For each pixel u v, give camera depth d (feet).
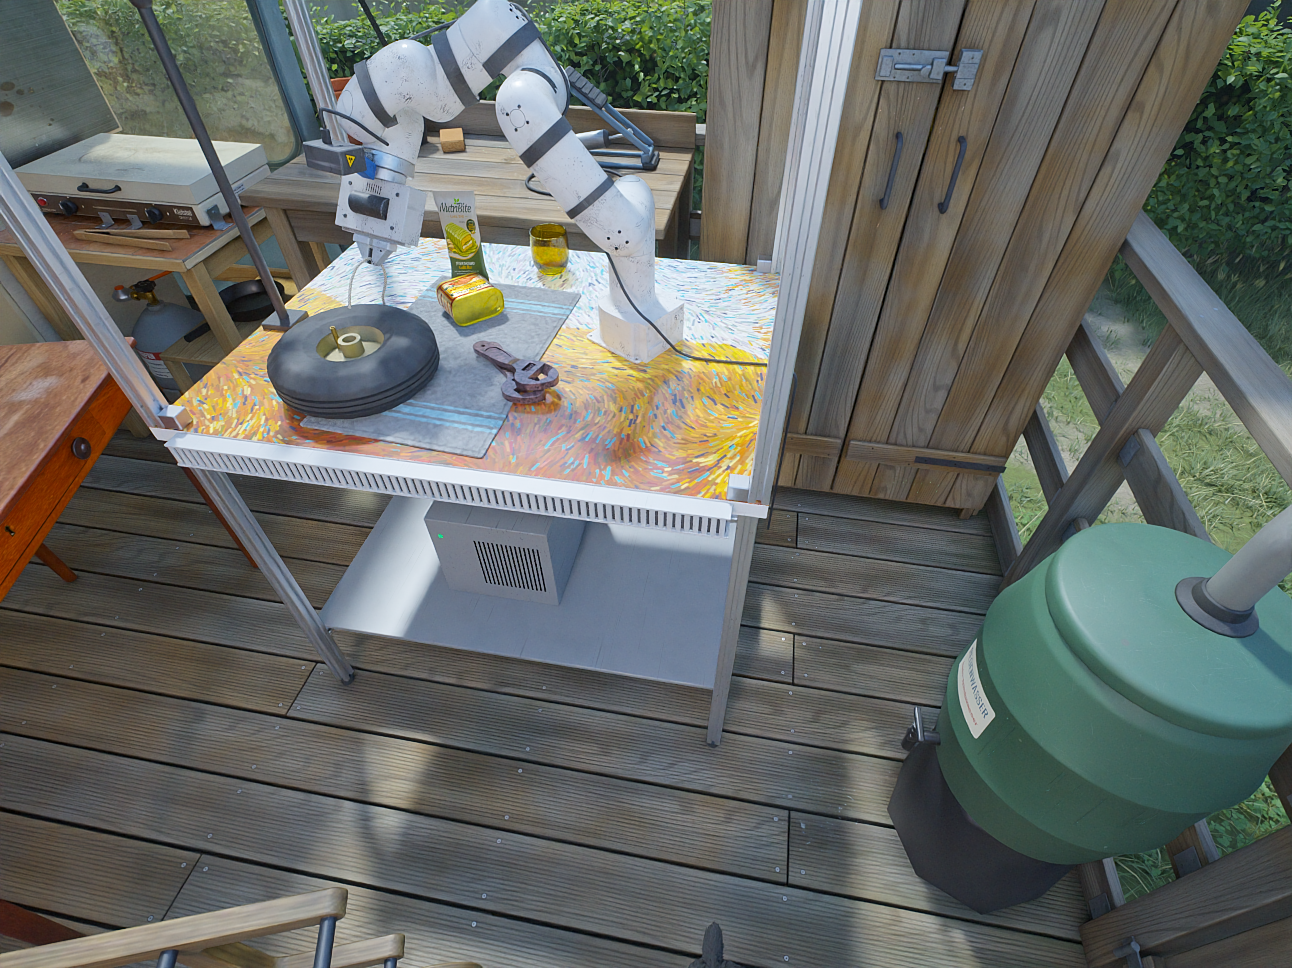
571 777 4.787
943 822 3.972
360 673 5.366
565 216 5.044
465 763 4.854
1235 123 11.605
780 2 3.875
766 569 6.149
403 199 3.215
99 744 4.938
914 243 4.722
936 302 5.004
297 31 3.962
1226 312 3.831
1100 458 4.565
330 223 5.454
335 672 5.160
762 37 4.011
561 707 5.168
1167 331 4.004
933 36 3.863
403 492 3.207
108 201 5.847
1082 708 2.669
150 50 13.471
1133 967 3.587
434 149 6.088
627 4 12.528
